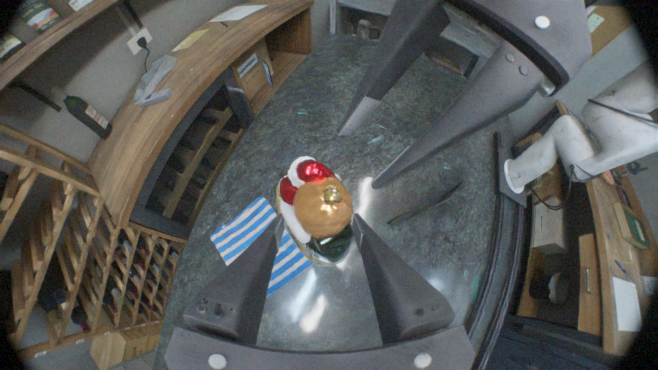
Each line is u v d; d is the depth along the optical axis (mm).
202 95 515
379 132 552
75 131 319
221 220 470
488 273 365
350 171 510
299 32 948
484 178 492
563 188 737
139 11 344
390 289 76
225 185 505
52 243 191
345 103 594
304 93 615
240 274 83
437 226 449
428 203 472
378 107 587
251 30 581
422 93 617
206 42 590
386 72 103
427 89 627
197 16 652
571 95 472
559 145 219
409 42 85
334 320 378
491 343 265
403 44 86
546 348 282
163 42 569
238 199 489
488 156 521
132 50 416
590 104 122
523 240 1045
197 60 530
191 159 642
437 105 597
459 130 75
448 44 906
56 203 218
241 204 485
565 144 199
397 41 86
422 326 53
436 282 396
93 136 414
